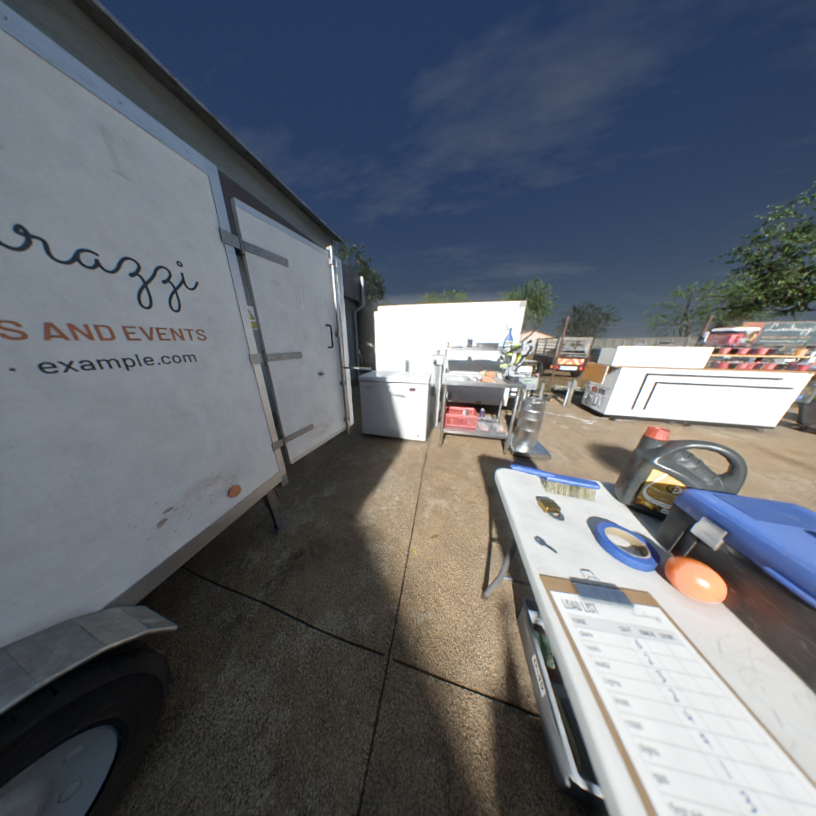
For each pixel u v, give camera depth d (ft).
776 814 0.633
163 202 1.943
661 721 0.810
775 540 1.036
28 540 1.396
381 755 1.834
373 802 1.630
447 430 7.364
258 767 1.768
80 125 1.456
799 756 0.731
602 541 1.557
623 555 1.429
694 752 0.742
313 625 2.745
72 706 1.306
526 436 7.007
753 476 5.759
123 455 1.832
